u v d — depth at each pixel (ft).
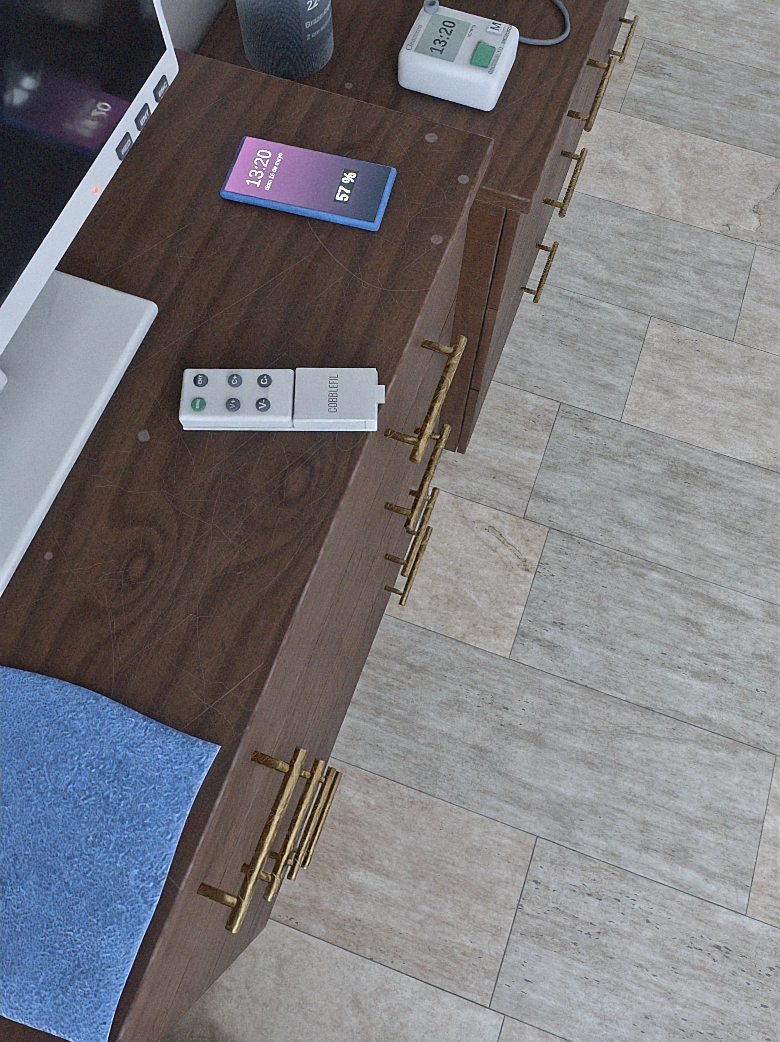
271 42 3.106
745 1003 4.512
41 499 1.993
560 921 4.651
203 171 2.422
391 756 4.965
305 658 2.562
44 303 2.194
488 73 3.059
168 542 2.004
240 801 2.284
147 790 1.785
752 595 5.359
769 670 5.183
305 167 2.387
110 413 2.129
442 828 4.822
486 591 5.346
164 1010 2.225
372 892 4.693
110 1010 1.626
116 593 1.956
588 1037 4.445
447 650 5.203
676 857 4.780
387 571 4.315
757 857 4.785
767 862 4.776
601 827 4.835
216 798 1.793
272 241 2.333
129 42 2.032
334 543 2.362
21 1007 1.627
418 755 4.970
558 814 4.858
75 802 1.774
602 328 6.085
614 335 6.065
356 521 2.635
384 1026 4.452
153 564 1.983
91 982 1.644
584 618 5.289
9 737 1.821
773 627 5.284
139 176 2.412
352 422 2.067
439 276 2.335
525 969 4.561
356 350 2.207
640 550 5.461
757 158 6.700
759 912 4.679
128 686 1.877
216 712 1.859
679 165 6.661
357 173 2.382
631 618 5.293
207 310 2.246
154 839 1.744
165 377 2.169
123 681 1.881
